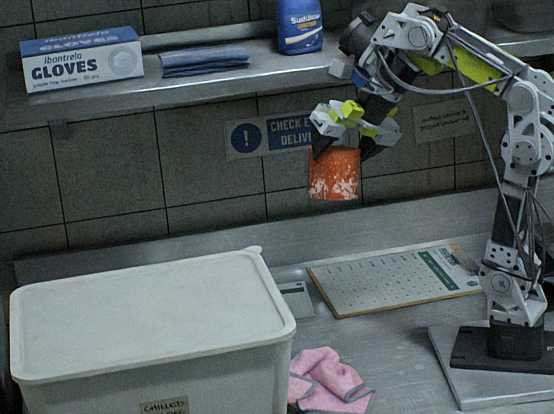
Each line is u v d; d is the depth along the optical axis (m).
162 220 2.196
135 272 1.803
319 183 1.812
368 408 1.741
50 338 1.621
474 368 1.791
